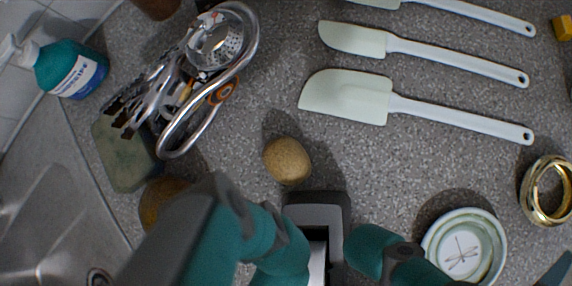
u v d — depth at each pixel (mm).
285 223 145
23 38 323
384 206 341
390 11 355
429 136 339
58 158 409
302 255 147
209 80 319
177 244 62
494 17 329
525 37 328
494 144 327
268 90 369
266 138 365
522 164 320
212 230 74
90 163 400
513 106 326
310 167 331
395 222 338
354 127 352
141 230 380
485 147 329
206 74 319
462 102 336
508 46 331
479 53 337
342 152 352
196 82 332
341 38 349
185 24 393
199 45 292
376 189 343
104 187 393
